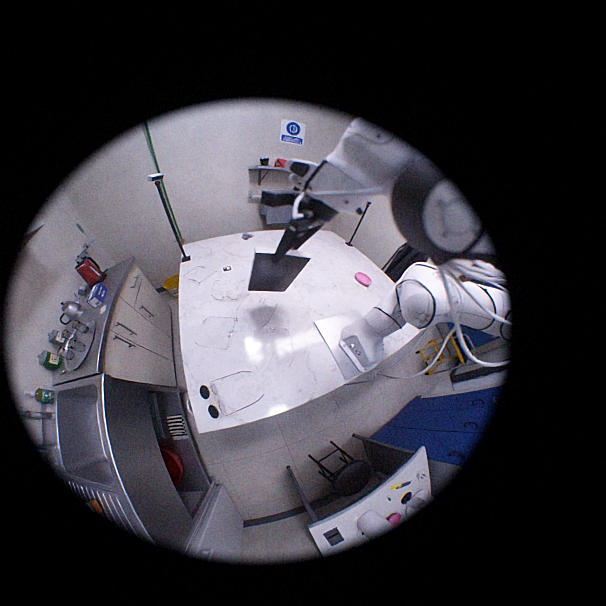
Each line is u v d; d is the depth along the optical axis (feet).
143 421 1.542
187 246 2.853
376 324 1.105
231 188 2.827
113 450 0.761
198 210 3.213
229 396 1.351
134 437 1.194
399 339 1.691
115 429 0.972
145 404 1.787
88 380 1.097
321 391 1.375
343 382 1.414
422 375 3.794
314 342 1.663
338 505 1.473
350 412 3.438
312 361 1.545
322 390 1.380
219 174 2.299
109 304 1.736
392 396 3.542
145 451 1.210
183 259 2.482
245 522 1.540
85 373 1.134
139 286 2.879
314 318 1.837
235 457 2.863
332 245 3.020
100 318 1.591
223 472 2.591
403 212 0.169
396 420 2.754
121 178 1.252
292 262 1.052
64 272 1.397
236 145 1.530
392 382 3.802
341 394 3.745
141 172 1.401
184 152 1.369
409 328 1.804
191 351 1.582
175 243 3.992
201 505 1.260
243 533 1.108
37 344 0.774
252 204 3.527
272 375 1.468
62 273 1.343
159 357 3.161
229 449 2.981
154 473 1.057
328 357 1.568
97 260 2.519
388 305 0.979
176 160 1.509
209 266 2.379
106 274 2.197
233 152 1.725
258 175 2.559
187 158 1.563
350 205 0.375
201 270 2.323
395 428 2.430
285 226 4.658
